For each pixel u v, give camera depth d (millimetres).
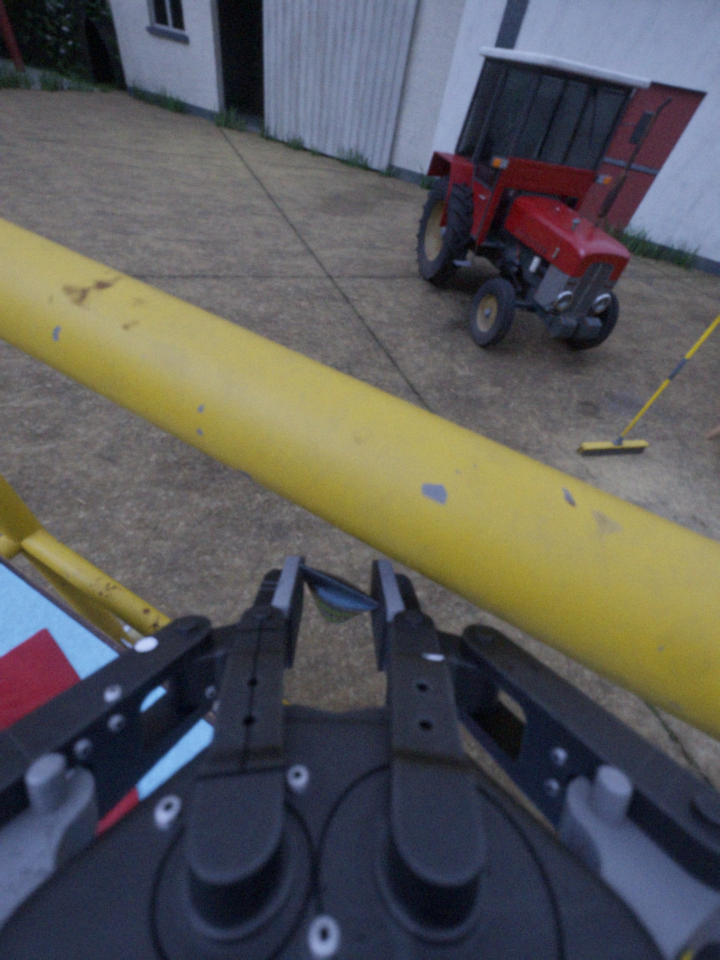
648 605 89
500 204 3783
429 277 4642
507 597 101
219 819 50
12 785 61
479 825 51
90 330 131
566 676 1822
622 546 93
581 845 66
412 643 98
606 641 94
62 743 67
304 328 3609
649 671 93
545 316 3581
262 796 53
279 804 52
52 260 143
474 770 67
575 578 93
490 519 98
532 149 3503
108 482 2160
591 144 3566
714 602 88
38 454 2216
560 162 3618
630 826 66
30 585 376
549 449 2946
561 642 102
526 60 3157
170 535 2001
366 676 1692
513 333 4202
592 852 64
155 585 1819
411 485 103
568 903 50
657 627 89
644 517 99
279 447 114
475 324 3881
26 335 144
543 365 3820
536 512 97
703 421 3557
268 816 51
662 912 55
